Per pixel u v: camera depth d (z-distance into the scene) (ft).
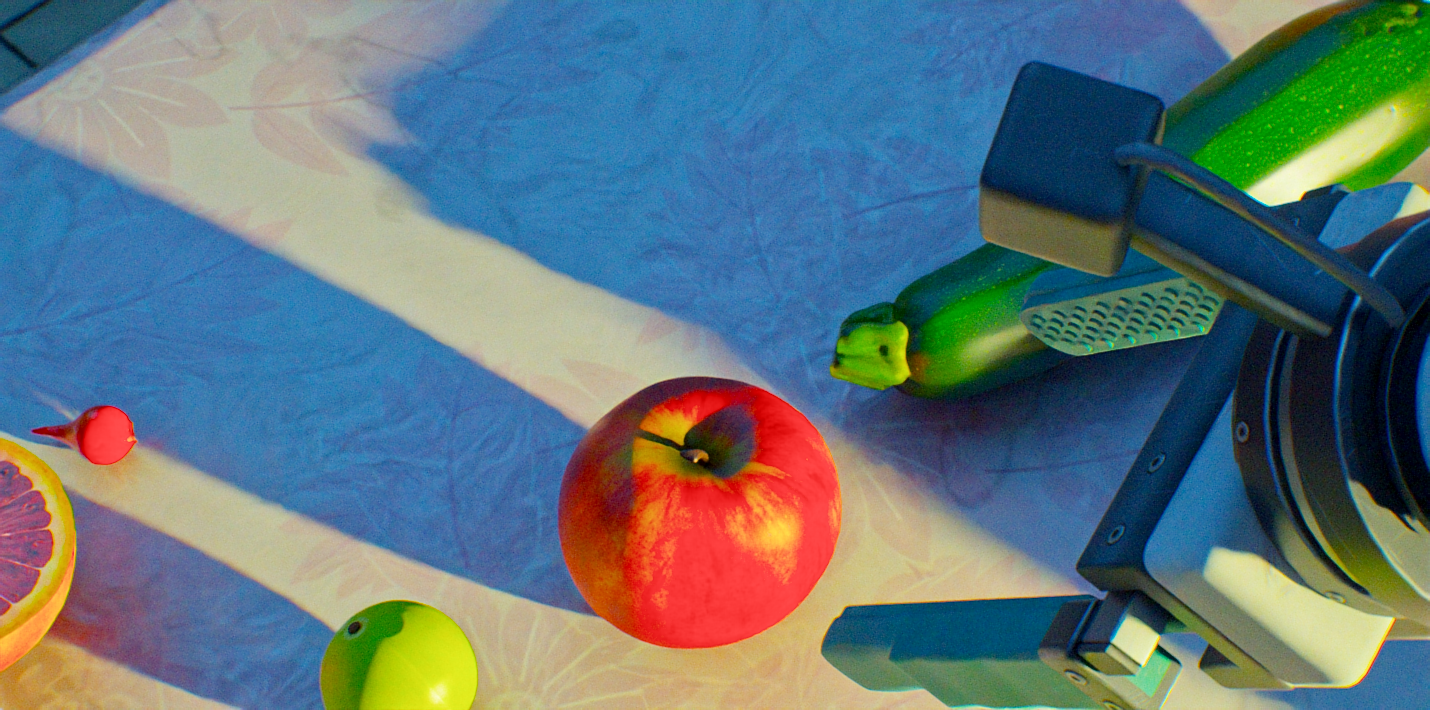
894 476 2.757
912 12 3.092
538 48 3.053
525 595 2.674
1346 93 2.809
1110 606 1.842
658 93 3.021
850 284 2.885
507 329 2.846
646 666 2.635
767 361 2.830
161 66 3.029
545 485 2.743
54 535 2.559
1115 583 1.828
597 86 3.025
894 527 2.724
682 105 3.013
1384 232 1.696
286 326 2.843
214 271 2.879
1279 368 1.721
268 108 2.999
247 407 2.788
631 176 2.958
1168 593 1.799
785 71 3.042
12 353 2.818
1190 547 1.745
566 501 2.554
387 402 2.794
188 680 2.618
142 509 2.720
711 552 2.497
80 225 2.908
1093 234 1.633
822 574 2.694
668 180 2.956
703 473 2.513
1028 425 2.793
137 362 2.815
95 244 2.895
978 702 2.033
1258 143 2.792
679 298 2.871
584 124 2.996
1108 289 2.147
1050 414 2.801
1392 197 1.815
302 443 2.765
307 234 2.908
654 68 3.041
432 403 2.794
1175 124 2.812
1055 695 1.933
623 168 2.964
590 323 2.852
